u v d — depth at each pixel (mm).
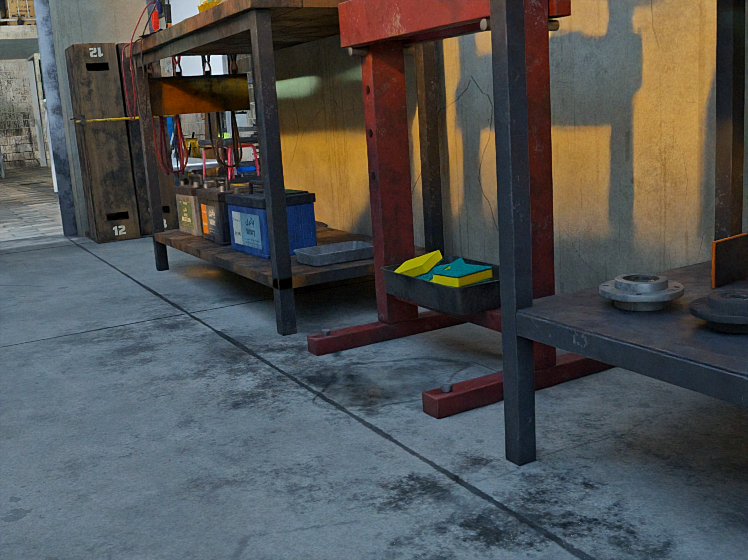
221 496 1199
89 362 1936
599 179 1771
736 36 1349
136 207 4035
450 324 2052
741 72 1368
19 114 14029
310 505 1155
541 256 1512
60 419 1560
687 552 968
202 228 2818
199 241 2771
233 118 3227
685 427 1336
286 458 1321
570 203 1863
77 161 4177
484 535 1043
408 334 1991
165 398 1647
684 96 1540
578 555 980
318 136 2954
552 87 1854
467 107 2147
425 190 2242
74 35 4077
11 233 4633
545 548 1001
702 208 1545
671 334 1013
